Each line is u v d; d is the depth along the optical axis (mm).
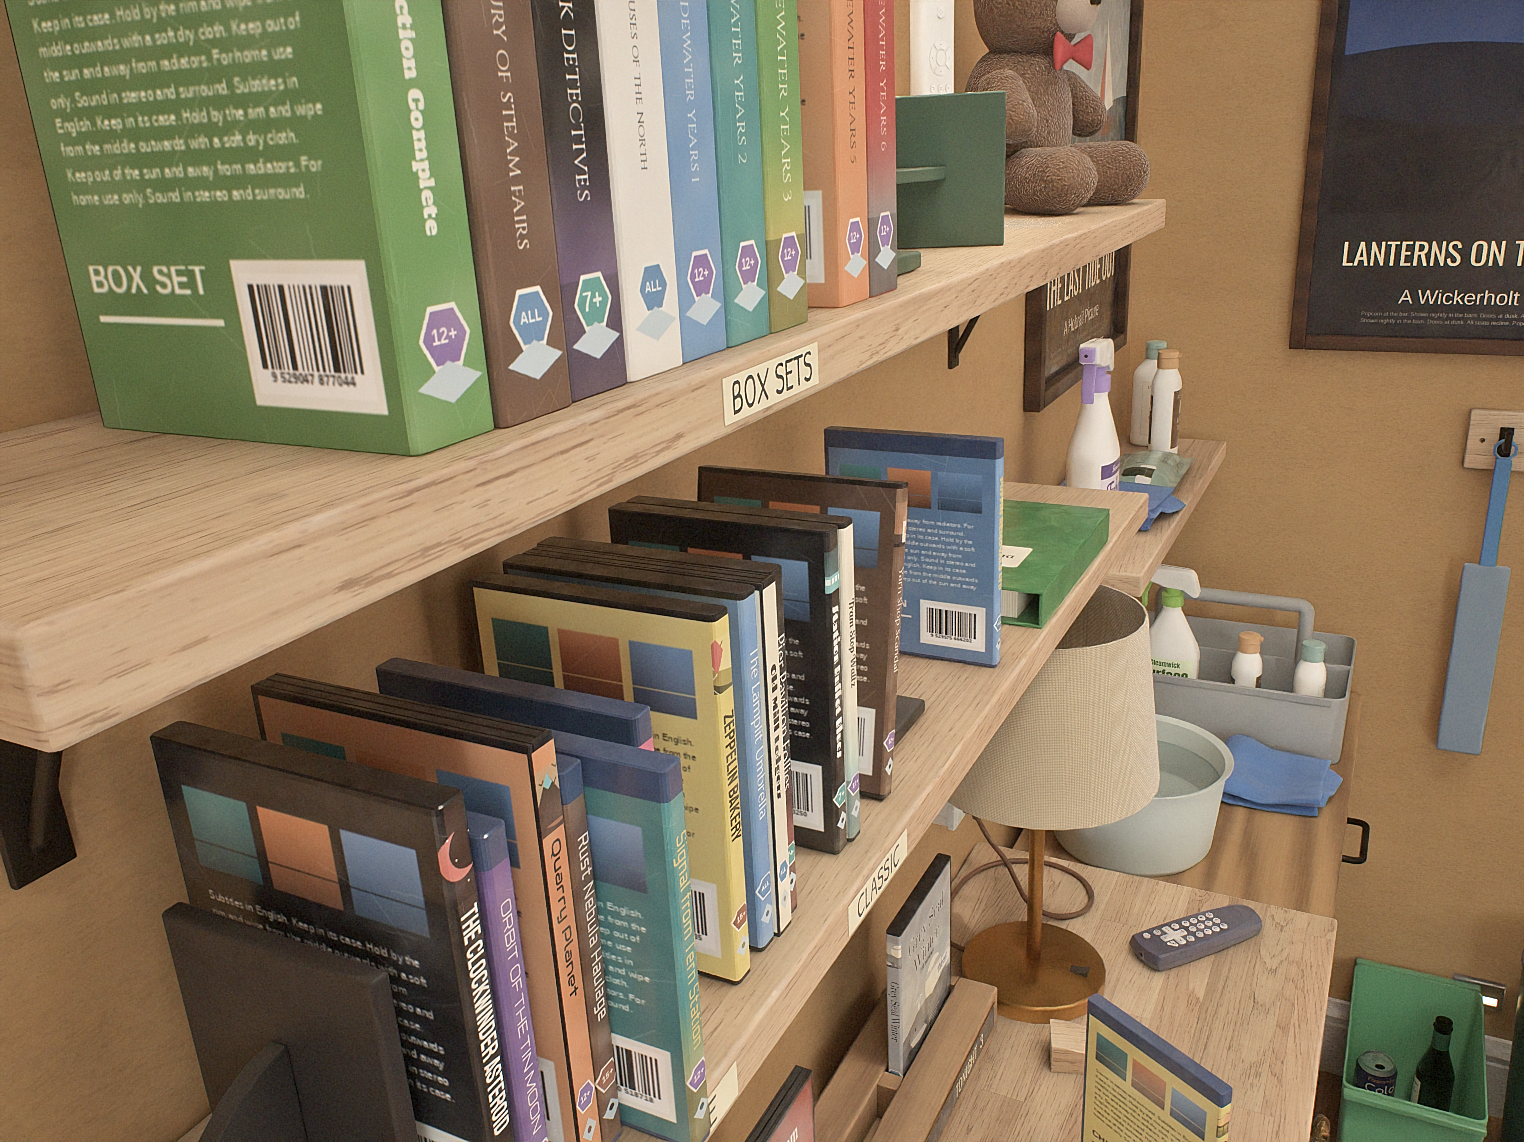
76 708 249
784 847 614
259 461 358
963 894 1465
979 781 1146
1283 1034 1219
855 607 730
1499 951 2120
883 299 620
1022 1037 1233
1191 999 1273
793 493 737
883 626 723
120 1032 487
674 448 444
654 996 475
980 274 728
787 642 659
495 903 410
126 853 480
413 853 395
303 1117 435
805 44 564
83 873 465
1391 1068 2159
